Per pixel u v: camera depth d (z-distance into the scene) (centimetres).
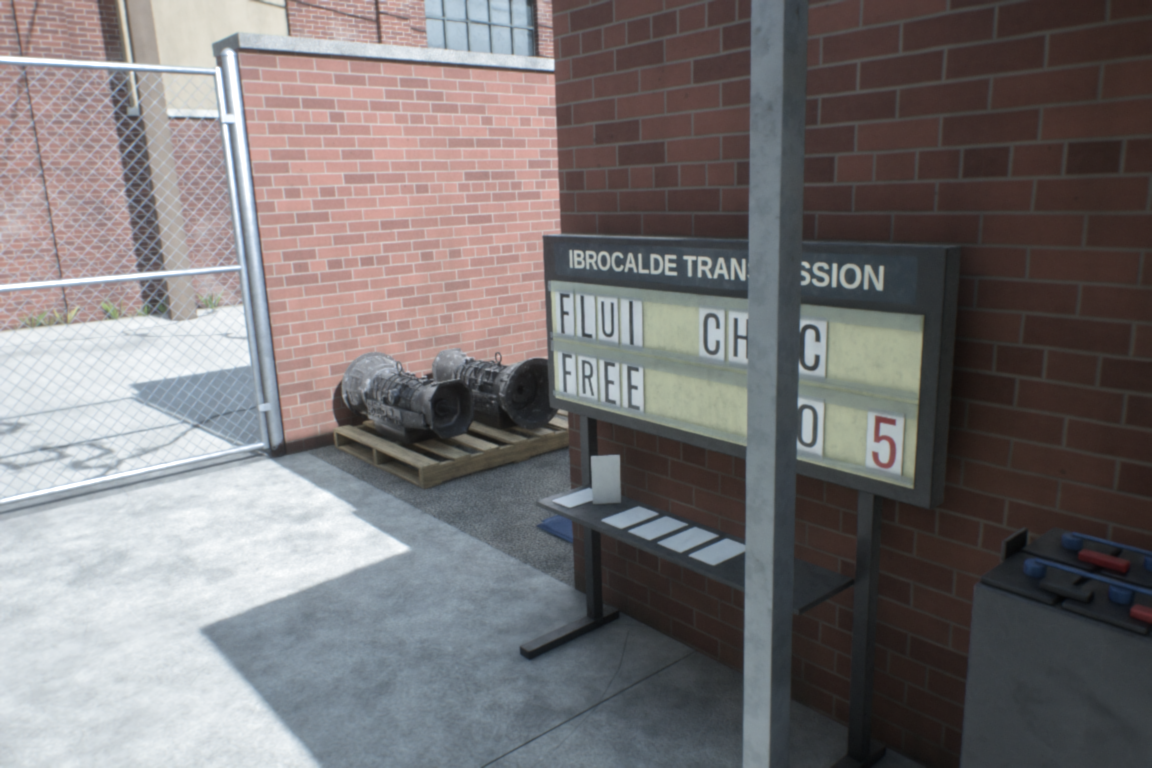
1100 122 159.8
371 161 496.9
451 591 317.3
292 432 491.5
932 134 184.3
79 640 291.3
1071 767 139.2
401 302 523.9
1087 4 158.0
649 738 229.1
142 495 433.0
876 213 197.5
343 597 315.6
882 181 195.0
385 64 493.1
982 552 192.7
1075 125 163.1
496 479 438.0
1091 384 169.1
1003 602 142.9
